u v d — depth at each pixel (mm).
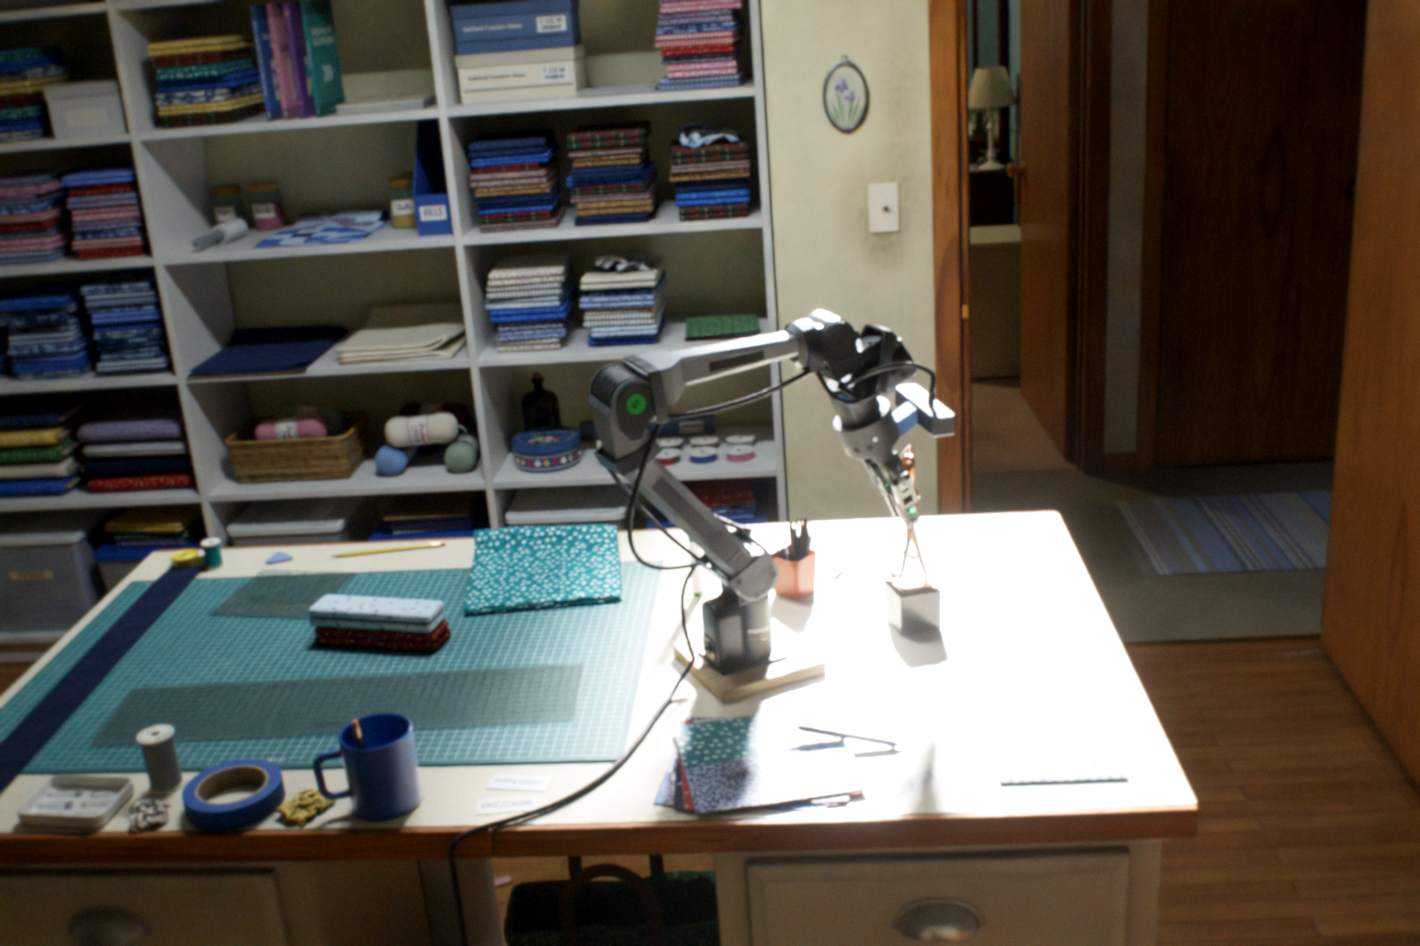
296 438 3872
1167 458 4888
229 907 1600
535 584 2096
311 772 1651
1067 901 1532
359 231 3718
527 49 3486
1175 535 4344
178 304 3712
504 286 3625
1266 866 2777
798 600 2006
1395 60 2948
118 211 3625
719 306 4002
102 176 3581
